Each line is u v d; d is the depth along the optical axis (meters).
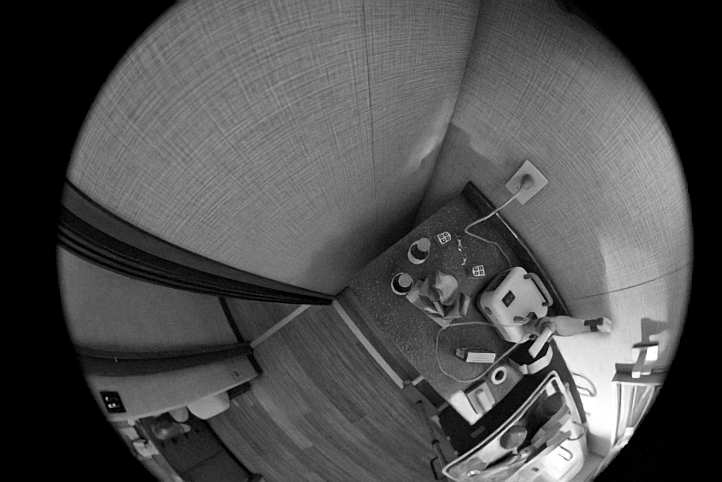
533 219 0.408
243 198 0.256
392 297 0.507
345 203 0.480
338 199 0.445
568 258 0.349
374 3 0.099
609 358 0.233
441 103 0.357
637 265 0.136
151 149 0.090
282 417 1.081
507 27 0.121
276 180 0.278
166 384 0.382
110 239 0.081
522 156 0.331
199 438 0.660
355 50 0.162
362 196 0.506
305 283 0.745
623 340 0.179
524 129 0.280
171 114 0.086
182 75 0.063
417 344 0.469
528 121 0.258
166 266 0.196
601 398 0.235
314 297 0.994
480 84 0.284
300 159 0.278
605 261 0.233
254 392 1.141
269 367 1.216
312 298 0.948
